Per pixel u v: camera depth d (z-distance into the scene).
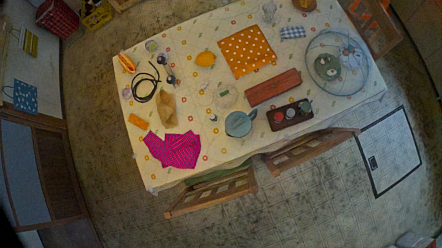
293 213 1.570
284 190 1.615
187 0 2.038
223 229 1.586
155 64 1.143
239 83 1.082
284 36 1.097
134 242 1.599
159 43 1.168
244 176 1.109
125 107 1.108
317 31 1.108
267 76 1.079
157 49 1.161
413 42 1.739
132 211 1.663
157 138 1.057
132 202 1.680
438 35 1.298
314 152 0.864
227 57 1.110
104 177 1.743
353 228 1.486
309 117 1.018
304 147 1.060
